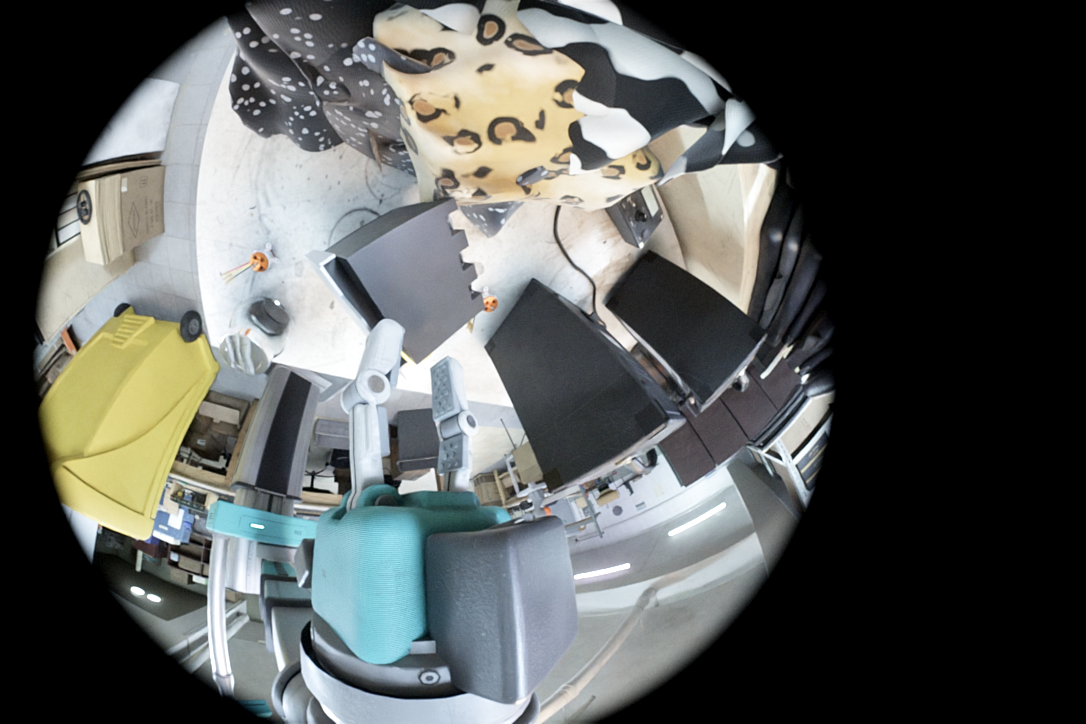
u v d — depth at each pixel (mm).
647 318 285
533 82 51
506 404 591
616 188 103
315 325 323
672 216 244
